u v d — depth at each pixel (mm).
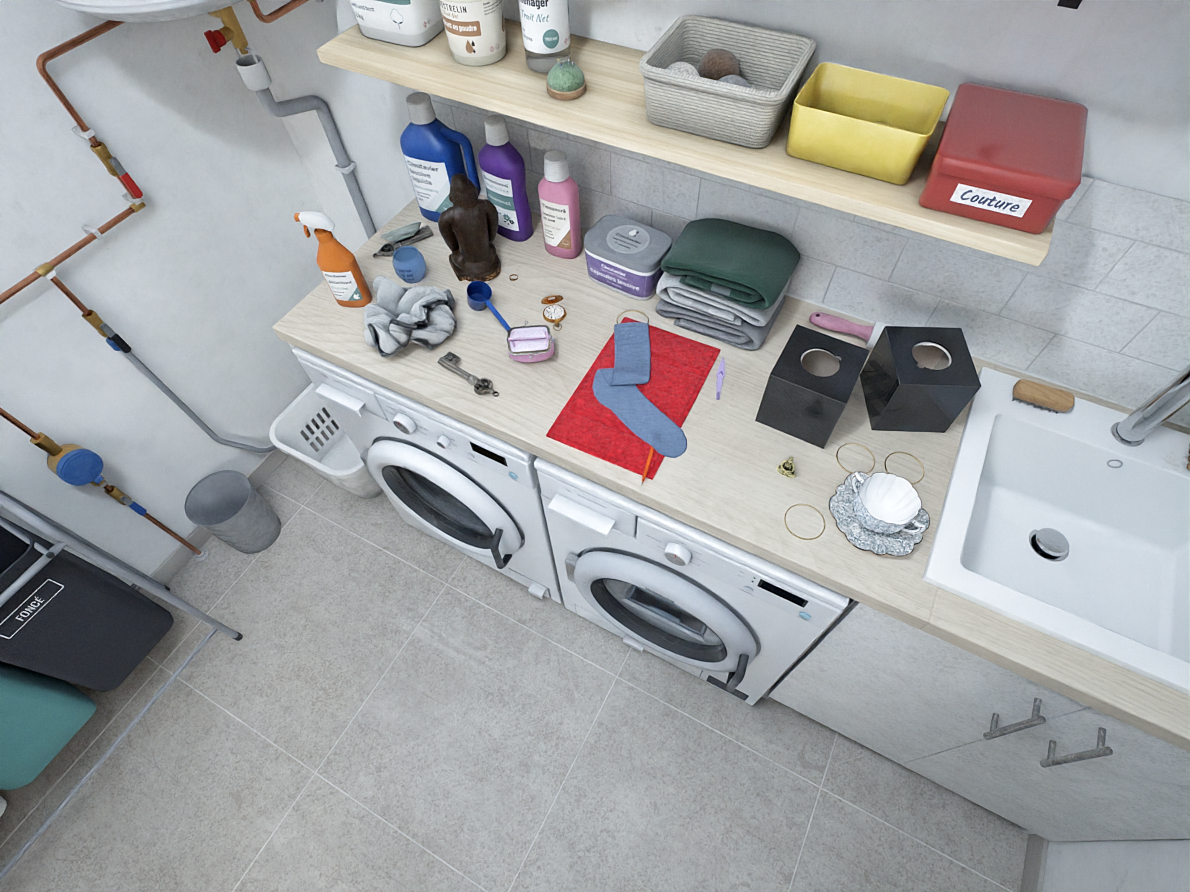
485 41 1028
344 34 1132
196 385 1782
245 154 1643
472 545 1688
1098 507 1169
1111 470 1097
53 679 1498
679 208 1282
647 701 1733
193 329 1707
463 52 1041
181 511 1906
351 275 1246
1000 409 1121
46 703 1403
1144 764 975
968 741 1234
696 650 1482
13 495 1467
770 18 950
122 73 1331
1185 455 1061
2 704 1312
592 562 1330
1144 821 1129
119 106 1350
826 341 1061
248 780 1647
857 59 936
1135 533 1173
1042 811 1329
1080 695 886
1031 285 1058
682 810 1589
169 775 1658
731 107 871
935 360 1128
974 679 1029
